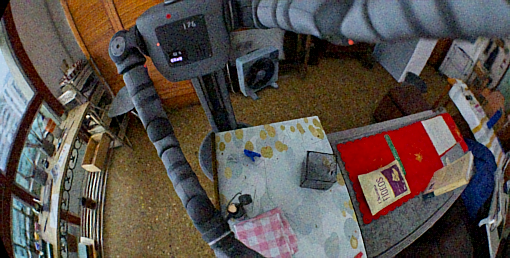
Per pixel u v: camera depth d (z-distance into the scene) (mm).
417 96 1058
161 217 974
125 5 647
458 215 429
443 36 64
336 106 1510
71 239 568
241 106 1534
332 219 384
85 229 672
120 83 1114
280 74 1783
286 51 1758
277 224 383
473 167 451
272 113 1477
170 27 304
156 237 883
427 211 408
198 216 291
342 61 1953
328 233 364
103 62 890
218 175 467
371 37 145
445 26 52
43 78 430
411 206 438
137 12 728
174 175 340
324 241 352
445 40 1575
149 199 1044
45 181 373
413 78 1464
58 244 220
